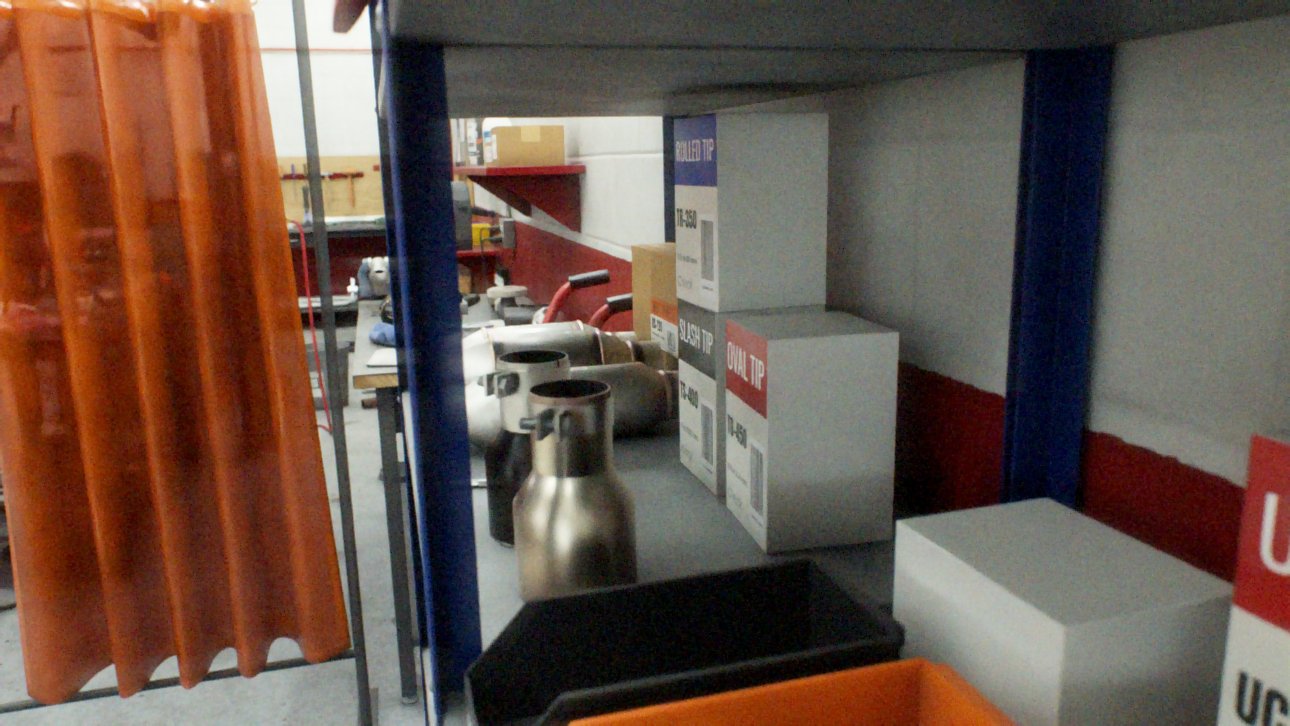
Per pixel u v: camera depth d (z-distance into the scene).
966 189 0.840
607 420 0.743
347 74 8.336
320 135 8.372
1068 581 0.538
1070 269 0.706
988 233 0.815
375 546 3.464
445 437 0.608
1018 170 0.706
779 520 0.844
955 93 0.845
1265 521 0.410
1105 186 0.680
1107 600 0.514
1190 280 0.615
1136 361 0.665
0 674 2.636
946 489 0.909
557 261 2.807
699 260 0.991
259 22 8.062
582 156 2.359
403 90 0.560
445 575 0.626
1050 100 0.684
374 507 3.862
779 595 0.635
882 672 0.499
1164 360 0.641
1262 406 0.572
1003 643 0.535
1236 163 0.576
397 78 0.558
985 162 0.811
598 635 0.603
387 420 2.281
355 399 5.674
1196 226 0.607
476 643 0.642
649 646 0.615
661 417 1.210
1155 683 0.514
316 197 2.037
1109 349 0.689
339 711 2.417
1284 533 0.401
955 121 0.848
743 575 0.623
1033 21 0.525
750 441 0.872
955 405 0.883
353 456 4.552
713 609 0.623
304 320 8.641
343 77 8.331
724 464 0.992
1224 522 0.605
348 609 2.974
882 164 0.975
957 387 0.878
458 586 0.630
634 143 1.885
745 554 0.849
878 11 0.475
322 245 2.059
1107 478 0.701
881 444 0.850
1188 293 0.618
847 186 1.051
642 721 0.464
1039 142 0.688
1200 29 0.593
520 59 0.653
